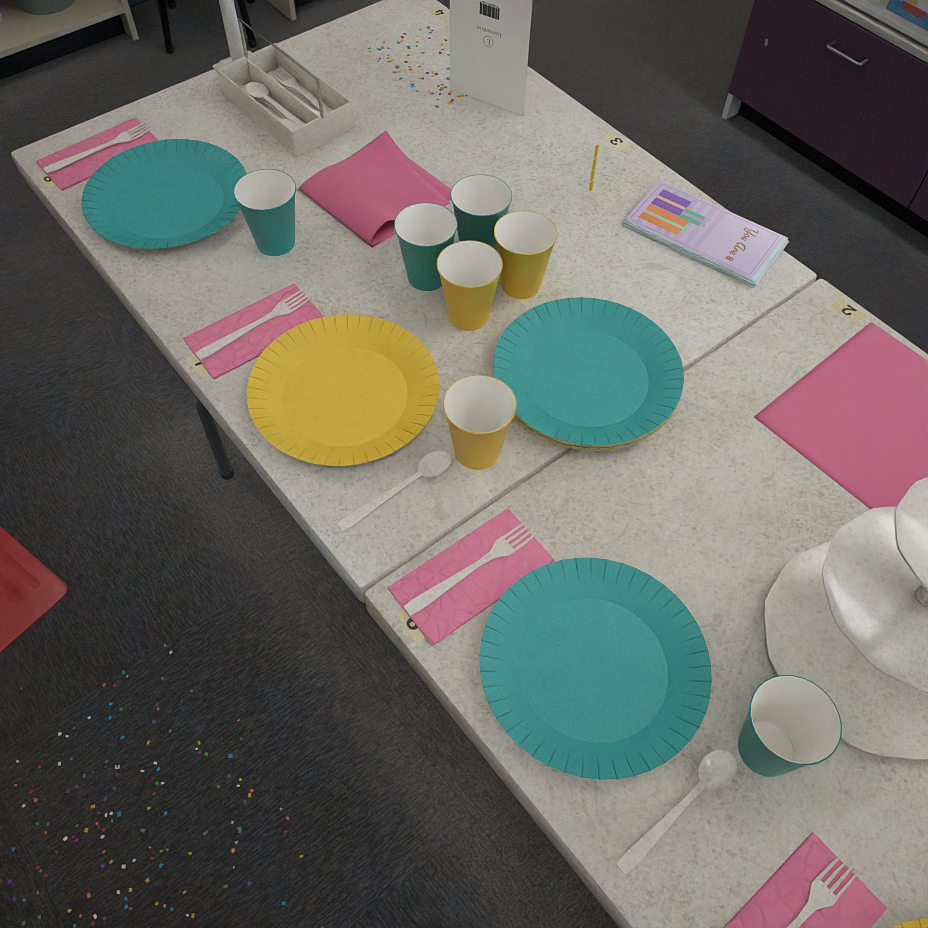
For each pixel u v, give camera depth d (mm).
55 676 1664
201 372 1120
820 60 2251
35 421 1981
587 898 1473
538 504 1023
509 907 1464
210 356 1131
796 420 1094
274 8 2891
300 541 1828
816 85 2297
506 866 1498
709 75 2730
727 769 860
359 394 1104
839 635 930
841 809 845
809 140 2399
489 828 1530
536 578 953
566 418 1077
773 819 839
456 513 1015
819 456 1065
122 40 2780
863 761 870
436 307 1187
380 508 1017
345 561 979
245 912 1454
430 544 1000
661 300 1201
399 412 1090
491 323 1173
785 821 838
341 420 1082
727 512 1021
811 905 792
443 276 1095
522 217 1163
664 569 980
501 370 1096
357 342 1146
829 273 2274
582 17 2892
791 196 2432
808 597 954
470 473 1045
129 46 2764
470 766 1587
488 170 1341
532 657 921
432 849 1510
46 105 2597
